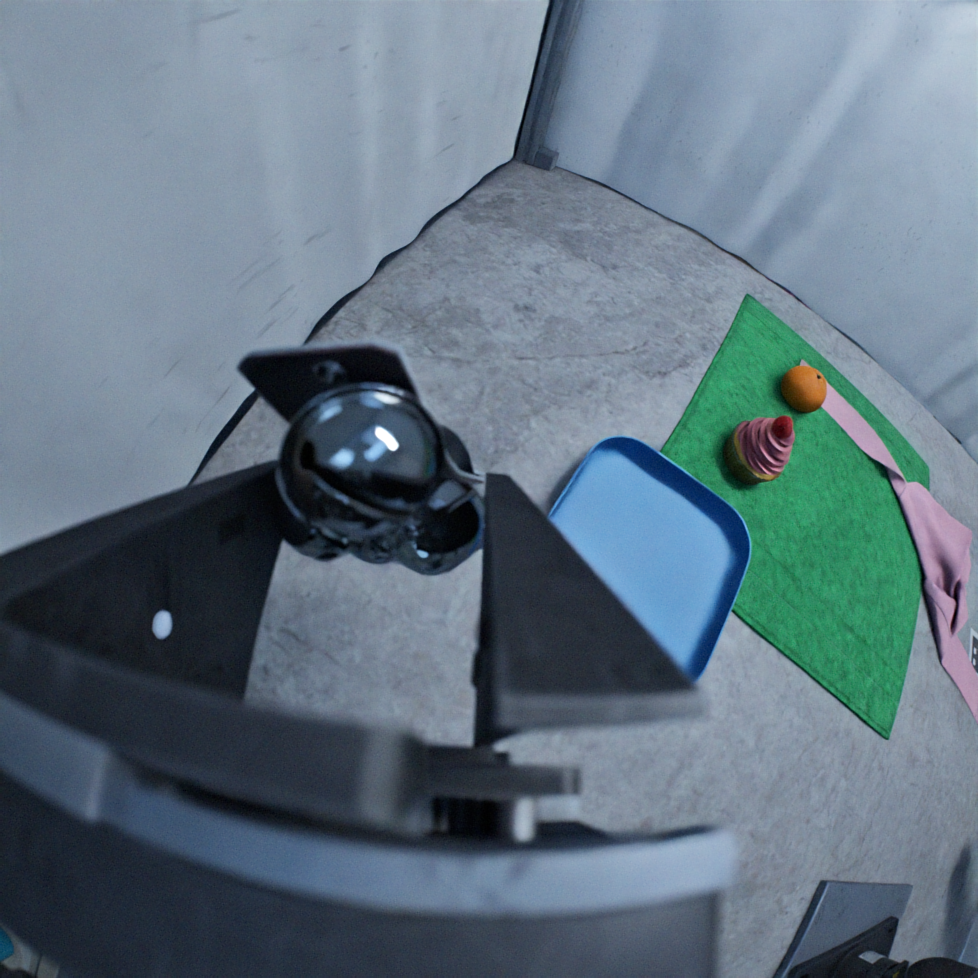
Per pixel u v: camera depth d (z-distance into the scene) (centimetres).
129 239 16.6
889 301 48.2
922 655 36.4
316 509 7.5
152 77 11.4
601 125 50.7
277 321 33.1
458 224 48.7
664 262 52.8
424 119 33.3
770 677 33.0
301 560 31.0
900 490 43.7
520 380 40.5
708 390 43.9
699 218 56.7
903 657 35.4
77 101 9.1
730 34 31.3
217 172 18.9
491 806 5.1
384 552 14.1
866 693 33.1
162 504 7.3
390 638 30.0
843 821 27.7
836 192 41.0
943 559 39.8
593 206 55.6
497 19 30.7
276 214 25.8
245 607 9.7
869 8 19.1
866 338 55.5
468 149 44.9
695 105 41.8
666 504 37.0
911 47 19.7
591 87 45.9
